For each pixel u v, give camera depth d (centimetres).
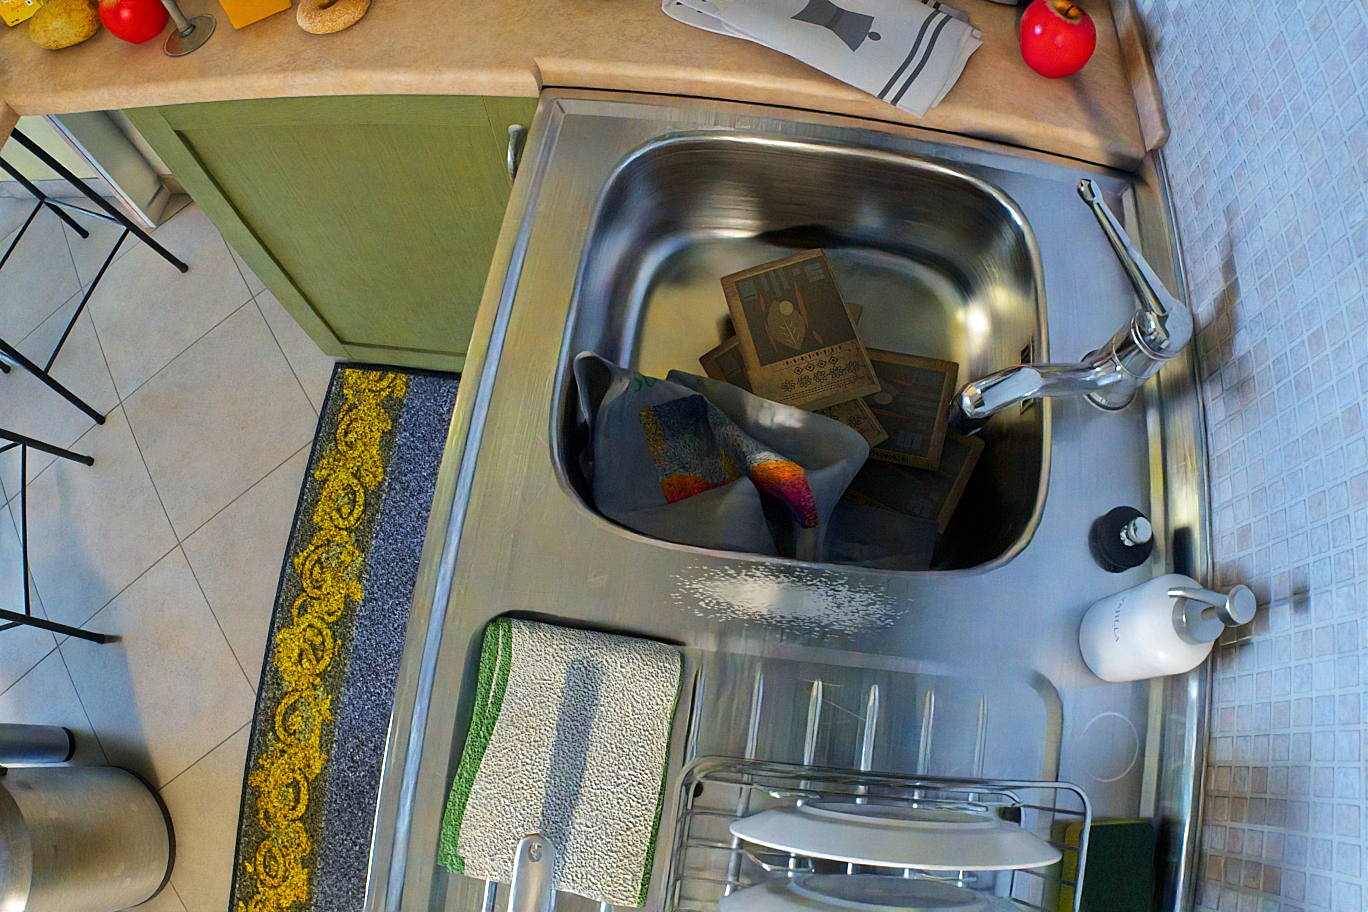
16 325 167.5
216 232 173.6
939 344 85.4
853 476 70.5
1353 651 38.3
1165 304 54.8
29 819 95.8
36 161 164.4
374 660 143.0
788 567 62.0
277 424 158.1
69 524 151.2
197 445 156.8
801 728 58.7
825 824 40.3
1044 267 70.3
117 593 146.7
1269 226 51.0
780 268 81.3
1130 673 54.0
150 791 132.0
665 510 73.8
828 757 58.0
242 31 76.8
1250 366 53.5
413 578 147.8
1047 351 67.7
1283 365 49.0
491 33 74.8
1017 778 57.2
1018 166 73.5
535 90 74.7
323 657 143.0
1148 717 57.7
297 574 147.4
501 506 63.5
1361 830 34.6
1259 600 49.1
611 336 83.3
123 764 135.6
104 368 162.9
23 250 174.9
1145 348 57.1
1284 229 49.1
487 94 75.8
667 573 61.9
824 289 78.5
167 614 145.5
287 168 93.7
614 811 55.4
